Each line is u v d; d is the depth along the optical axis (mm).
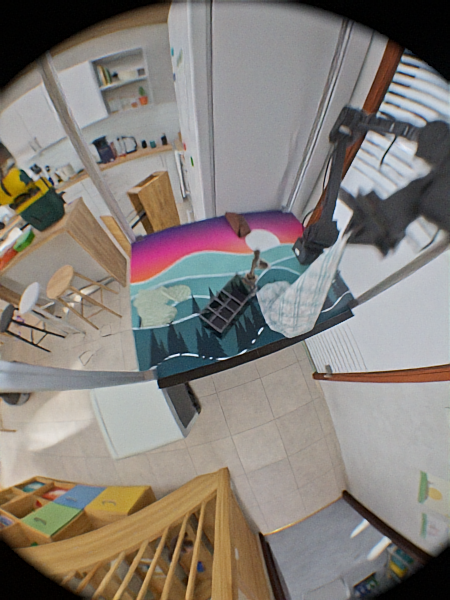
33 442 729
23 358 1083
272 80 175
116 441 531
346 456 833
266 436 1039
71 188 1108
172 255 547
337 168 305
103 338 1280
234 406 1130
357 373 726
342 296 509
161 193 1140
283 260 555
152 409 612
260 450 992
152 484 820
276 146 406
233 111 269
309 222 771
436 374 279
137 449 529
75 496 481
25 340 854
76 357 1184
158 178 1009
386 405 521
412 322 387
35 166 548
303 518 689
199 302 477
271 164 481
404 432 393
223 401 1143
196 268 525
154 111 974
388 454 458
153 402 625
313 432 1040
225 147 386
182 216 1955
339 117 194
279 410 1121
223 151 399
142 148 1269
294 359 1283
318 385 1160
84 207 849
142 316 446
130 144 1135
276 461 951
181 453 961
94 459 833
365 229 154
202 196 562
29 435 747
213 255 550
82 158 215
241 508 769
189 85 183
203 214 665
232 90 204
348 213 531
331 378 962
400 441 404
